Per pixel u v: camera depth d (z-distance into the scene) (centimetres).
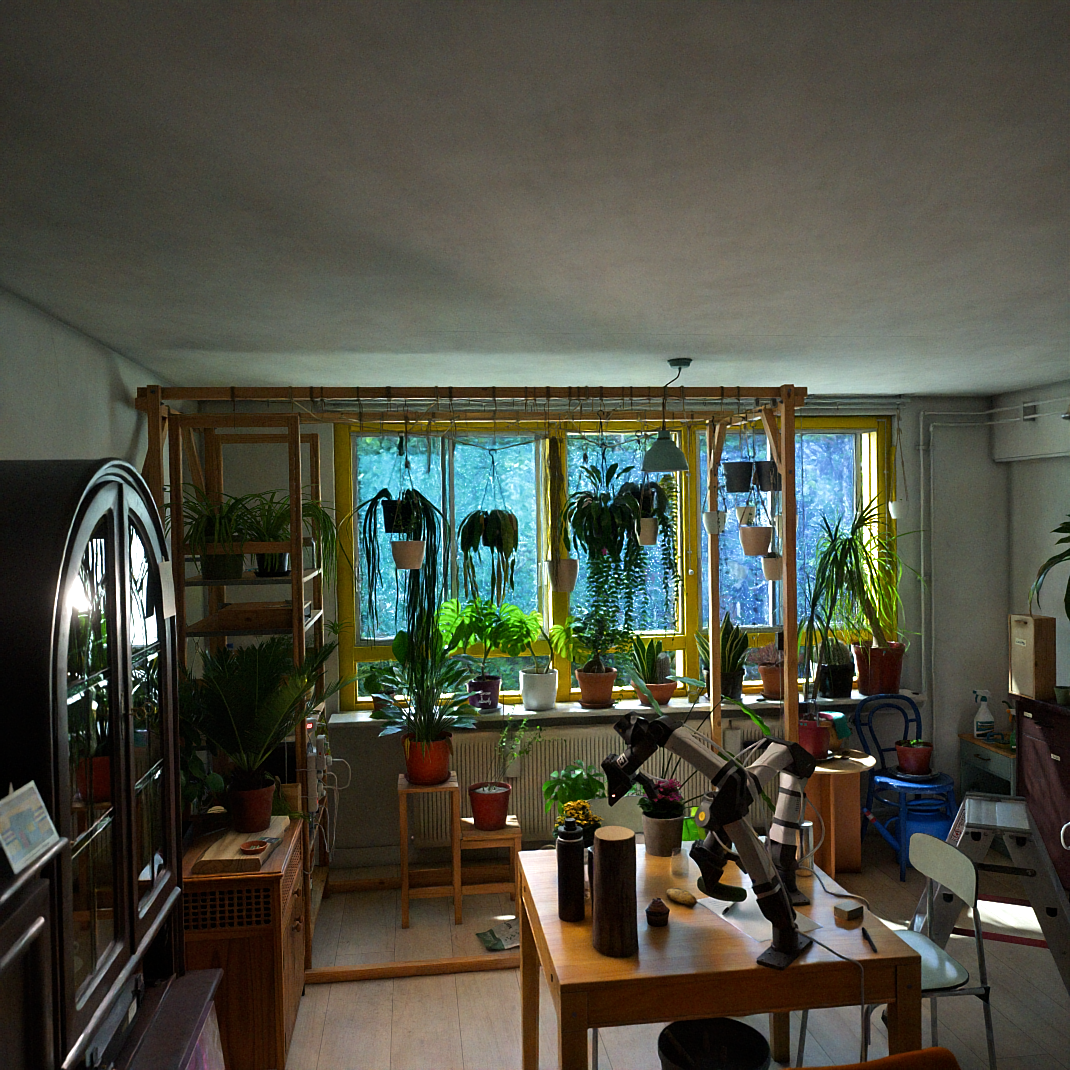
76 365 314.8
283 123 153.3
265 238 215.8
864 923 254.4
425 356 378.5
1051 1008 353.0
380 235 215.1
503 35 126.5
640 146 165.6
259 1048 311.9
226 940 310.0
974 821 334.2
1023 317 321.8
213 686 311.6
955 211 205.2
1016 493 546.8
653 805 307.5
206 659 345.2
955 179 185.1
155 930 238.0
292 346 351.3
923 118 155.9
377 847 509.5
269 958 311.8
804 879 285.5
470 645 519.8
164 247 221.5
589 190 187.7
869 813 497.0
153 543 245.5
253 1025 311.6
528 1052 309.9
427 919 440.9
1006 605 553.8
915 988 235.9
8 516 184.9
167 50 128.9
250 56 131.0
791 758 272.7
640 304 291.1
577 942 246.2
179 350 355.4
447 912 448.2
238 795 333.3
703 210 201.4
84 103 144.7
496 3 118.5
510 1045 334.8
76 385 314.4
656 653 528.0
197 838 344.3
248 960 311.0
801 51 132.4
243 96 143.3
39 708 171.6
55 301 273.4
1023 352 395.1
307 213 198.7
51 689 173.4
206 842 339.8
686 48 130.9
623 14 121.7
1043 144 168.0
